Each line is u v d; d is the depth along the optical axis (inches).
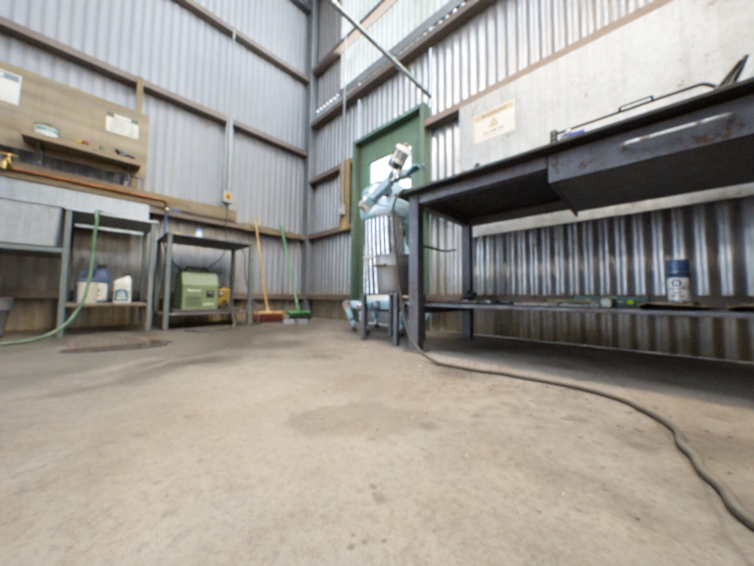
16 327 82.70
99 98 93.17
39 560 11.66
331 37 150.14
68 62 92.20
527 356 54.00
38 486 16.13
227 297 106.54
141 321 96.15
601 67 63.95
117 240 99.40
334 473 17.62
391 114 116.70
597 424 24.94
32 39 84.67
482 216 73.67
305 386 34.55
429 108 102.16
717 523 14.00
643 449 20.86
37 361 45.69
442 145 98.37
